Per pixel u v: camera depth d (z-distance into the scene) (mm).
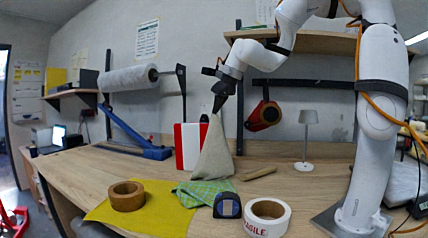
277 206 358
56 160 653
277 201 365
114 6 1157
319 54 744
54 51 1621
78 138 1218
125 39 1130
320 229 286
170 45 1009
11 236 510
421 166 1532
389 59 149
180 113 1029
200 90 974
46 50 1678
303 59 776
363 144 257
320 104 772
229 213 369
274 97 848
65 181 470
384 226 178
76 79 1402
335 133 756
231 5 861
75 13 1702
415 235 115
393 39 136
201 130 664
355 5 246
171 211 402
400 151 2633
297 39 583
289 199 441
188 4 943
